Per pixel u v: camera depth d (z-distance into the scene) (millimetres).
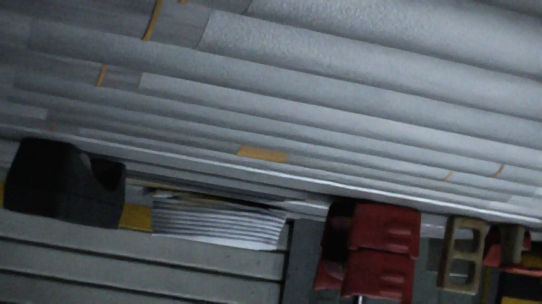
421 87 436
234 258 2752
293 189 1071
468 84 435
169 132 786
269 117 584
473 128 524
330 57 421
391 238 1060
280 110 574
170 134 788
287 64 425
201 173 1049
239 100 567
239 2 340
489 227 1197
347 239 1058
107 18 402
